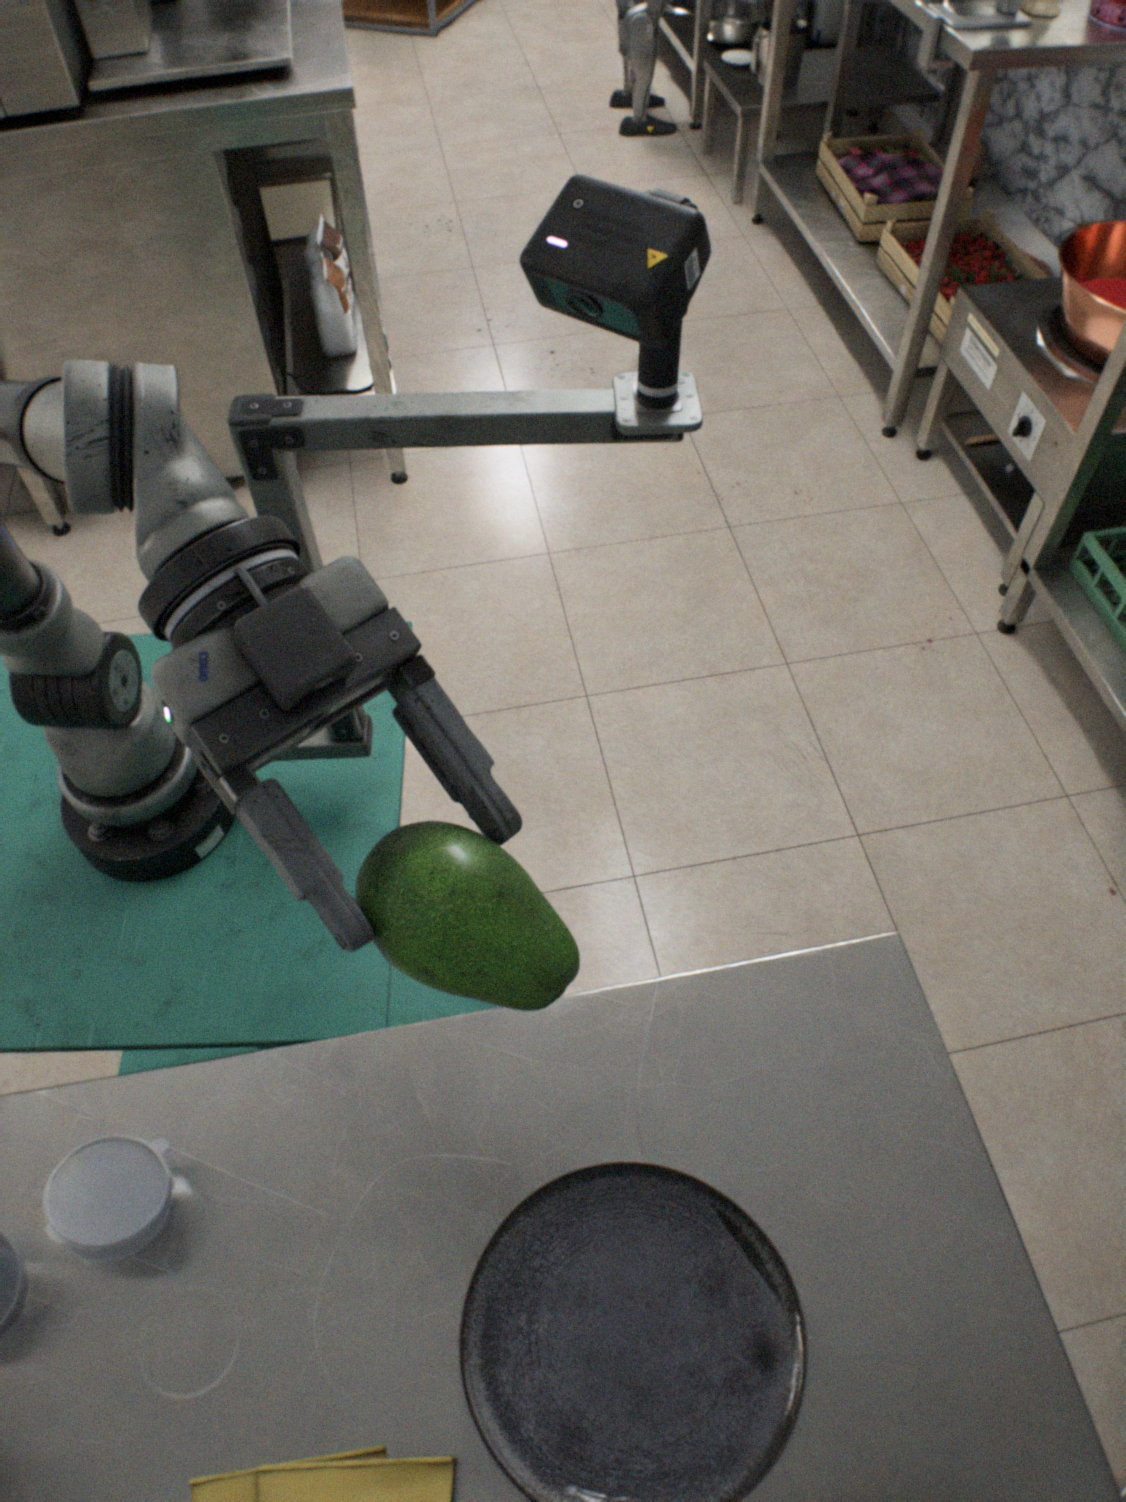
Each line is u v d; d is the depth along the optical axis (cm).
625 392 72.6
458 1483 60.4
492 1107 73.8
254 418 71.9
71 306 205.0
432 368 278.1
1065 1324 142.6
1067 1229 150.0
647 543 236.6
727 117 366.9
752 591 227.2
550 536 238.6
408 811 195.7
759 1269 66.1
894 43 334.7
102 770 94.7
